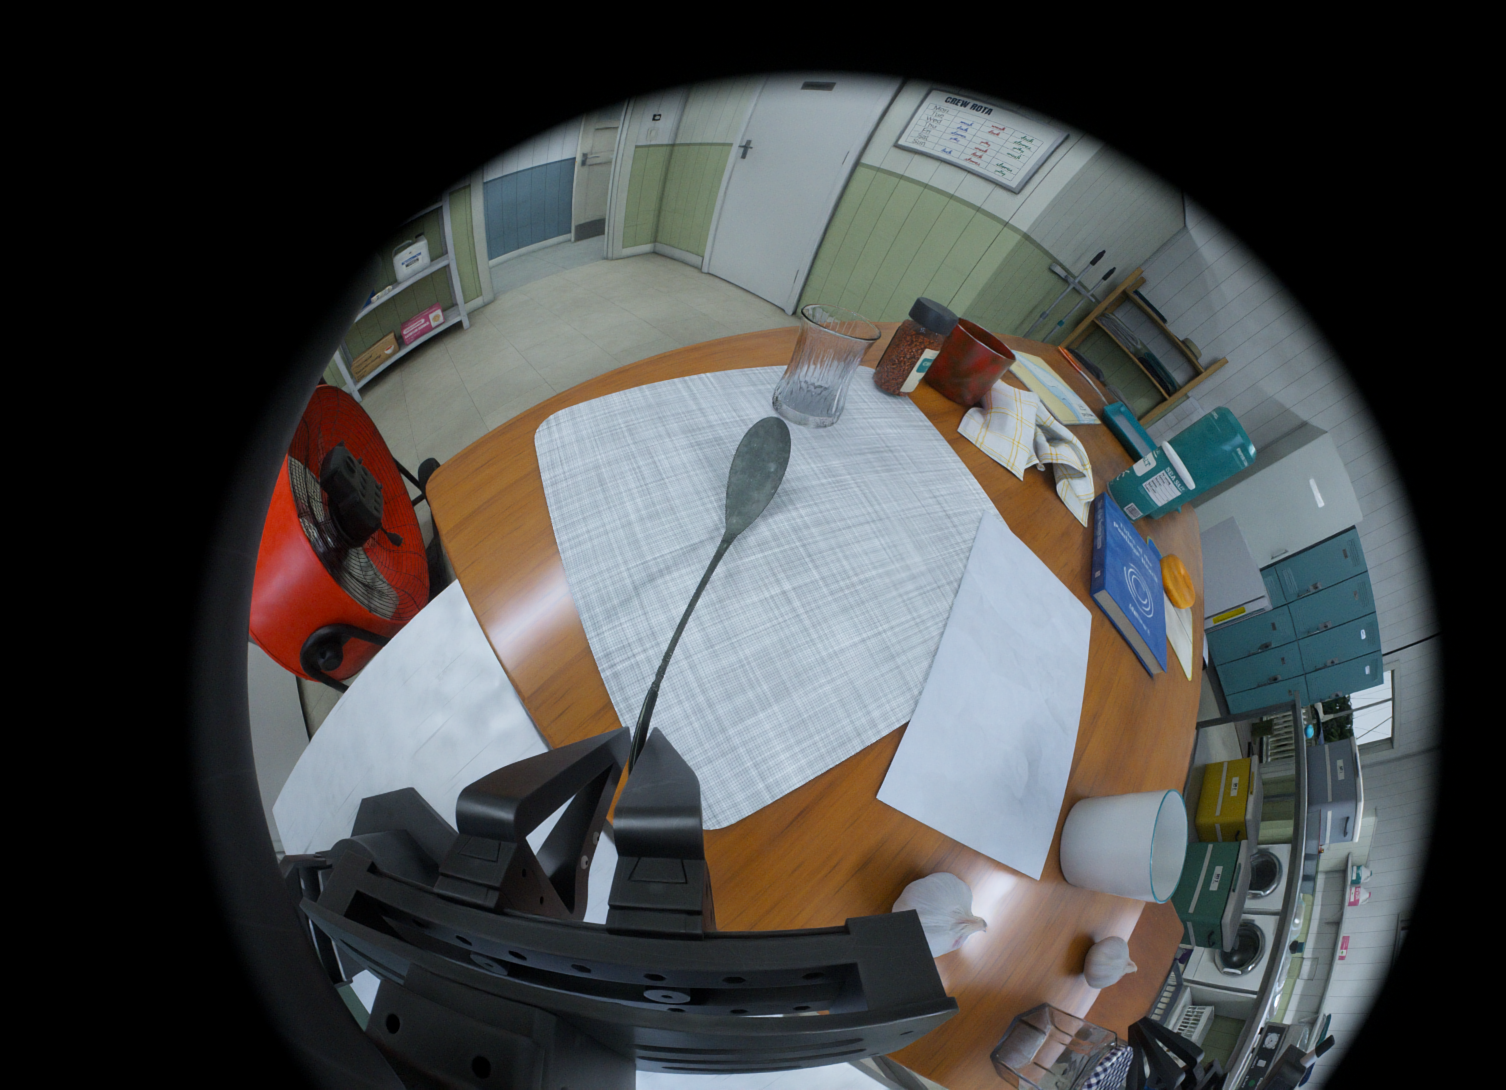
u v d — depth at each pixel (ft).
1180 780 1.142
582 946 0.174
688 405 0.741
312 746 0.571
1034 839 0.802
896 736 0.740
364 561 1.379
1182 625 1.424
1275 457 2.497
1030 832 0.802
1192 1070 0.319
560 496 0.611
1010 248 1.868
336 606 0.889
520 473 0.595
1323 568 2.539
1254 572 2.852
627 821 0.235
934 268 2.705
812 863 0.646
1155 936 2.200
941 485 0.926
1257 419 2.633
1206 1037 3.504
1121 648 1.096
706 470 0.719
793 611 0.714
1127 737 1.016
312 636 0.768
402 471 1.686
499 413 2.765
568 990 0.200
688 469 0.707
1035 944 0.761
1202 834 4.095
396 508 1.743
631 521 0.650
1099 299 3.500
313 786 0.549
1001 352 0.936
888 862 0.688
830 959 0.198
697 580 0.669
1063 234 1.510
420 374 2.281
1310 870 3.230
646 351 3.534
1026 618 0.912
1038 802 0.824
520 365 2.921
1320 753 2.321
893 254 2.784
